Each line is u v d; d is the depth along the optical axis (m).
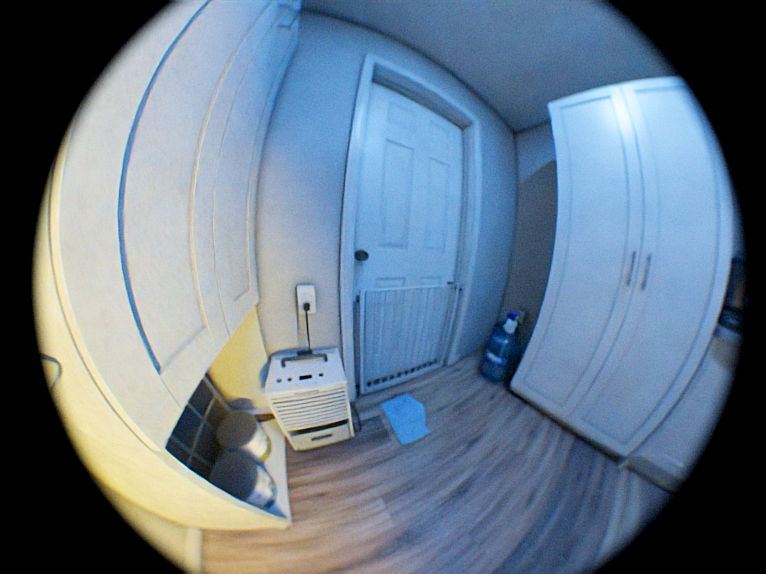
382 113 0.656
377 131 0.679
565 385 0.564
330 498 0.328
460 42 0.379
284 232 0.545
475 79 0.639
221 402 0.453
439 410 0.835
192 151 0.123
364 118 0.538
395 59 0.479
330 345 0.743
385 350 1.052
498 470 0.419
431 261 1.045
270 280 0.559
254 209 0.455
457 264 1.151
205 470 0.180
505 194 1.153
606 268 0.431
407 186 0.846
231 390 0.510
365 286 0.873
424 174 0.870
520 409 0.748
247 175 0.361
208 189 0.191
